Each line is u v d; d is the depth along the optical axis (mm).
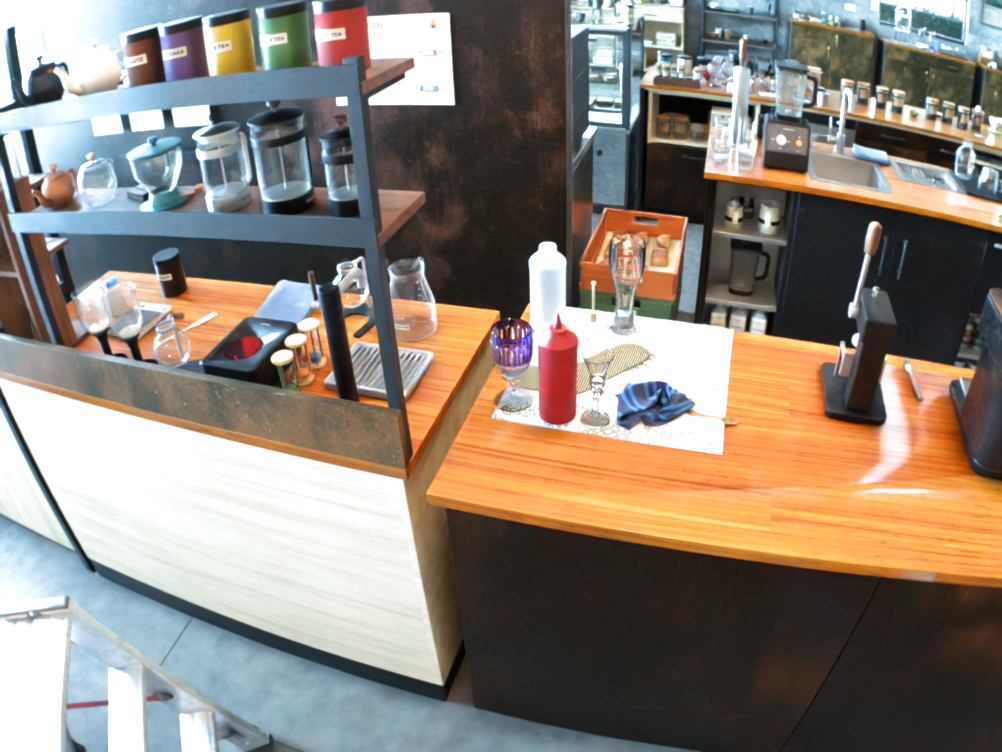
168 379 1455
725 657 1447
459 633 1944
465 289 3036
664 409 1495
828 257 2590
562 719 1794
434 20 2386
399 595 1645
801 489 1311
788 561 1192
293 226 1147
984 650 1225
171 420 1537
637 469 1384
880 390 1516
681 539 1234
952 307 2510
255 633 2044
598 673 1608
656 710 1646
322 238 1145
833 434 1434
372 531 1527
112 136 3093
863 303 1386
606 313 1846
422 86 2542
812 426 1459
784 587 1274
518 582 1481
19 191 1487
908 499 1261
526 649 1627
